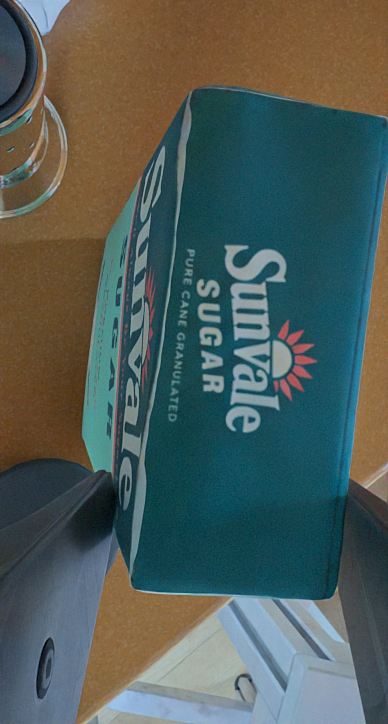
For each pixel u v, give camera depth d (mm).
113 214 284
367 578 111
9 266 276
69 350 283
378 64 305
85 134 280
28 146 223
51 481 271
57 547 101
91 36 279
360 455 313
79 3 277
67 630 110
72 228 281
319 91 300
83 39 278
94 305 284
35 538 95
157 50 285
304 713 356
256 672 411
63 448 284
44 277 279
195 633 1240
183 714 1097
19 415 280
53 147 266
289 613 443
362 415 312
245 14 292
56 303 281
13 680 85
